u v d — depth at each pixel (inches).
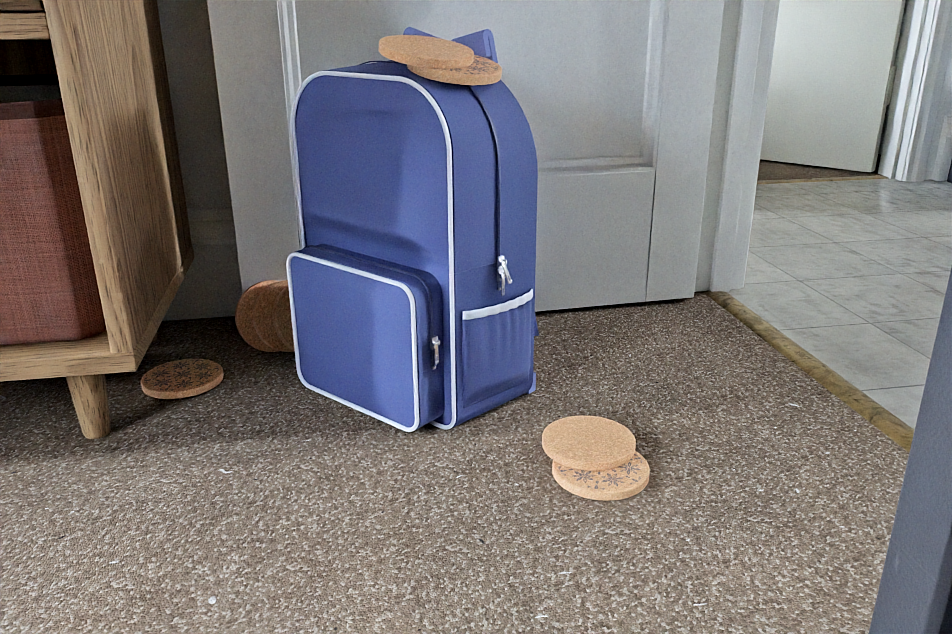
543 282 47.99
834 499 30.88
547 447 33.01
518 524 29.44
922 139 82.67
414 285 32.66
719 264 51.78
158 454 34.01
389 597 25.86
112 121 31.52
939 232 65.98
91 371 32.17
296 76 40.88
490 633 24.39
